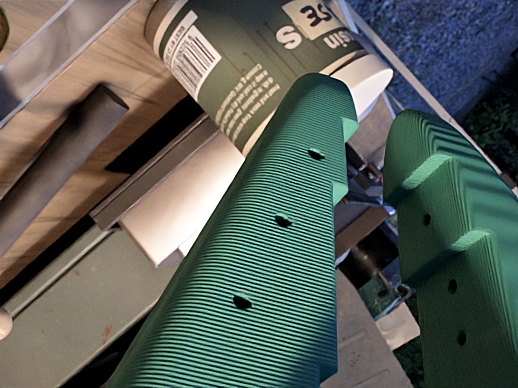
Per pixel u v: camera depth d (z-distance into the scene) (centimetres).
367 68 40.2
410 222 9.4
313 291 6.9
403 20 469.0
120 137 55.7
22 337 61.9
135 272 60.4
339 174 7.9
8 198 45.9
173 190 52.2
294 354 6.5
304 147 7.9
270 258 6.9
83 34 40.6
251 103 40.3
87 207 64.2
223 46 40.4
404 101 778.3
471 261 8.5
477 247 8.5
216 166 51.7
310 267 7.1
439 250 8.7
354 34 60.3
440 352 8.7
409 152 9.3
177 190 52.2
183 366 6.0
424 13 490.9
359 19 260.9
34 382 61.6
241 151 42.9
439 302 8.9
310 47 40.0
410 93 759.3
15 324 62.1
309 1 41.5
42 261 68.4
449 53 714.0
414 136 9.3
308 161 7.8
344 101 8.8
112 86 47.2
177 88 55.3
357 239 102.4
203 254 6.8
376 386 153.6
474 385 8.0
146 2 41.2
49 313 61.6
